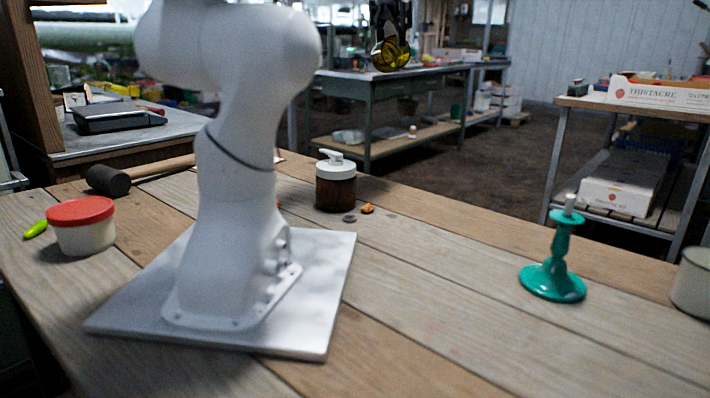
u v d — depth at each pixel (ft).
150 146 4.193
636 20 18.754
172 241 2.579
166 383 1.563
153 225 2.775
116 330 1.769
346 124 17.747
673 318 1.979
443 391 1.557
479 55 14.754
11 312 3.664
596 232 8.745
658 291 2.184
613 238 8.504
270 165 1.937
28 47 3.337
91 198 2.556
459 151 14.257
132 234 2.651
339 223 2.865
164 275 2.139
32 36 3.338
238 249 1.832
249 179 1.859
